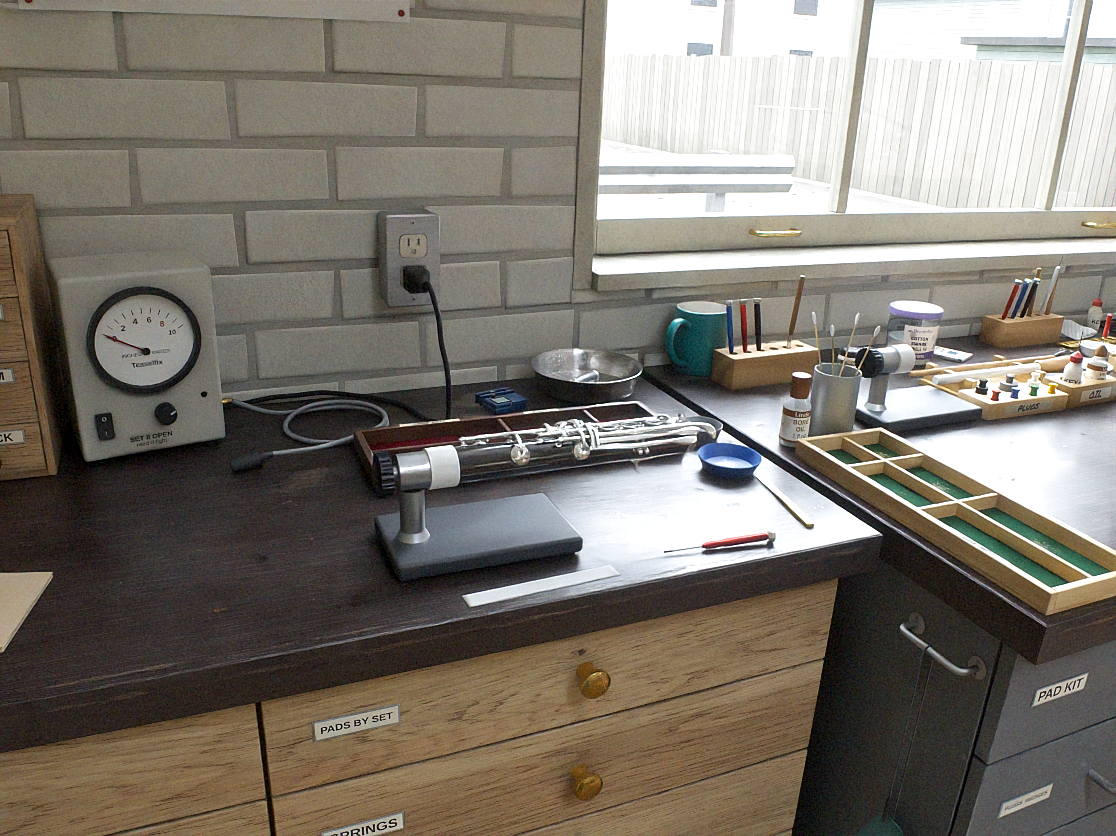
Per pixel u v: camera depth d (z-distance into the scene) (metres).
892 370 1.159
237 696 0.677
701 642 0.892
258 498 0.916
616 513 0.914
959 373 1.283
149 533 0.839
